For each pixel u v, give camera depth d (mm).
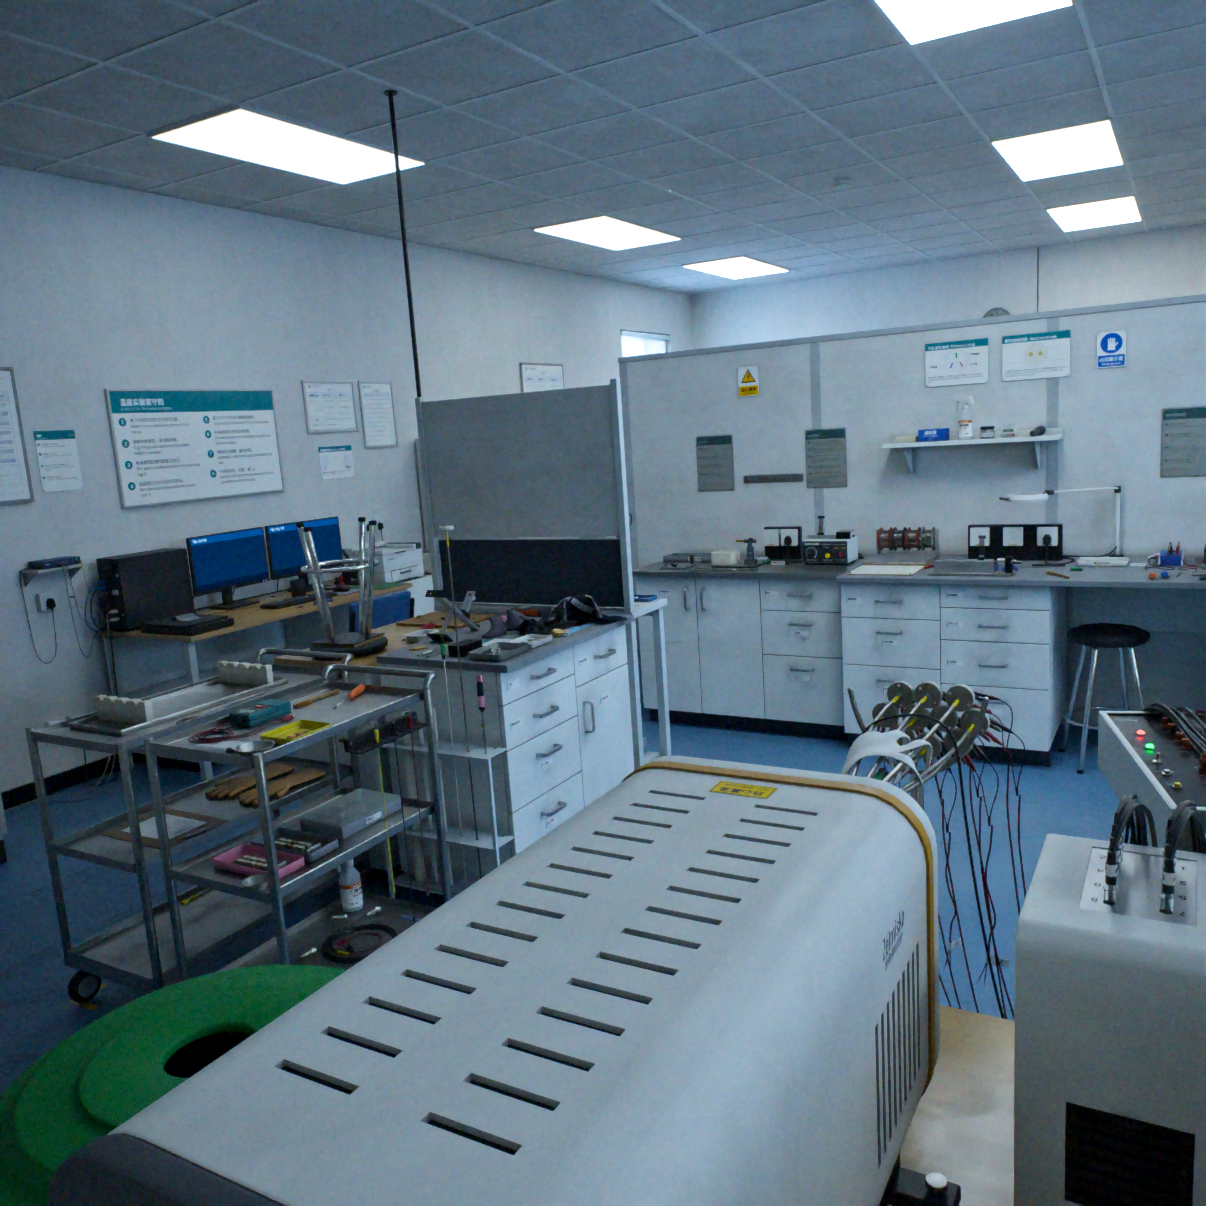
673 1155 515
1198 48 4218
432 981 671
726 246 8212
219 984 1646
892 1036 830
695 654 5247
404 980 667
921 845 919
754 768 1022
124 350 5267
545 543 4128
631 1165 498
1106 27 3907
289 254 6204
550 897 772
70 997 2990
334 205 5936
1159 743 1735
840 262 9461
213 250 5725
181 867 2704
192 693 3286
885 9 3549
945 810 4033
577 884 791
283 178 5275
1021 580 4255
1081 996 842
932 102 4716
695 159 5448
